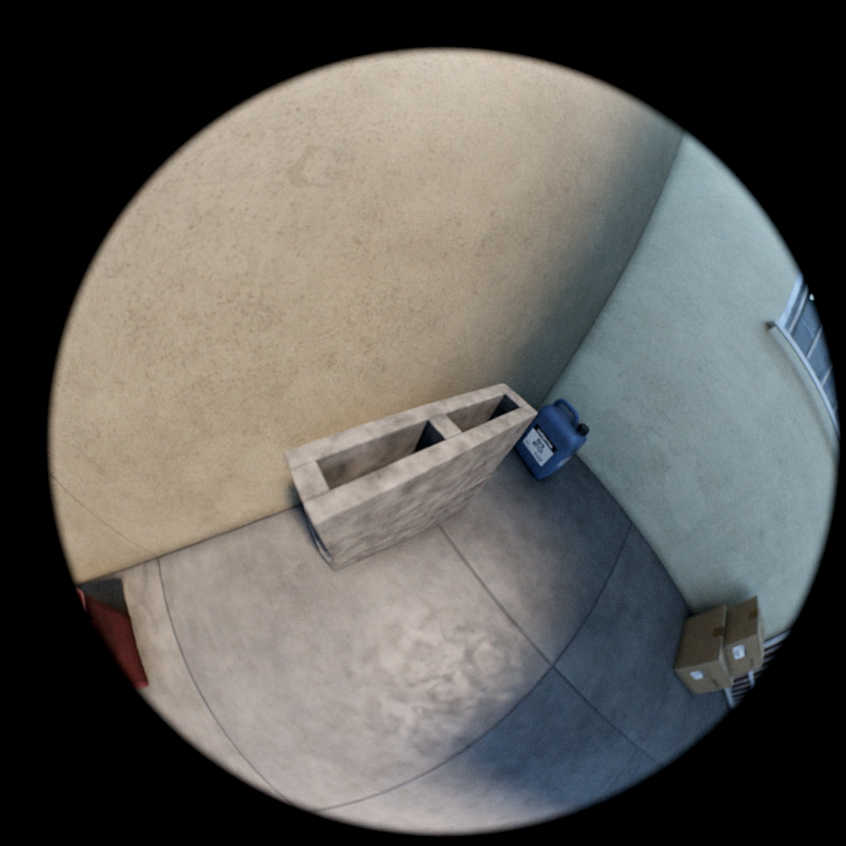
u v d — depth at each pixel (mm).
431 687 321
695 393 520
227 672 176
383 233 207
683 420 587
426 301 331
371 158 114
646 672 343
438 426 304
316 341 274
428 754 183
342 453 241
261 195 90
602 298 651
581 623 490
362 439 254
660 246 404
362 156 108
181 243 66
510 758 177
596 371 843
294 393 310
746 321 248
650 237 414
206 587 282
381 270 249
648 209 322
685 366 527
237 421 266
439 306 353
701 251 278
